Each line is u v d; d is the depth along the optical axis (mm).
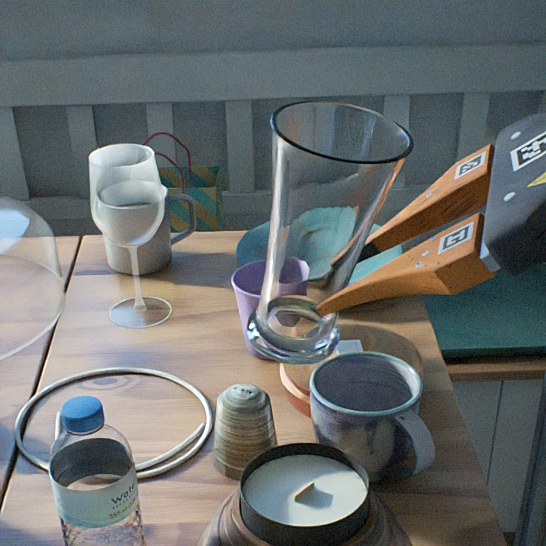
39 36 1521
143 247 1077
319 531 585
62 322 1017
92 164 911
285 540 592
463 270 427
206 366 939
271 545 597
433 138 1640
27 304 960
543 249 408
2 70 1500
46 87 1518
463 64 1513
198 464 812
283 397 892
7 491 789
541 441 1104
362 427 730
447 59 1507
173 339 983
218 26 1519
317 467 645
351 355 793
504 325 1503
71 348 973
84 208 1650
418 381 757
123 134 1622
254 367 936
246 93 1532
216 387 908
